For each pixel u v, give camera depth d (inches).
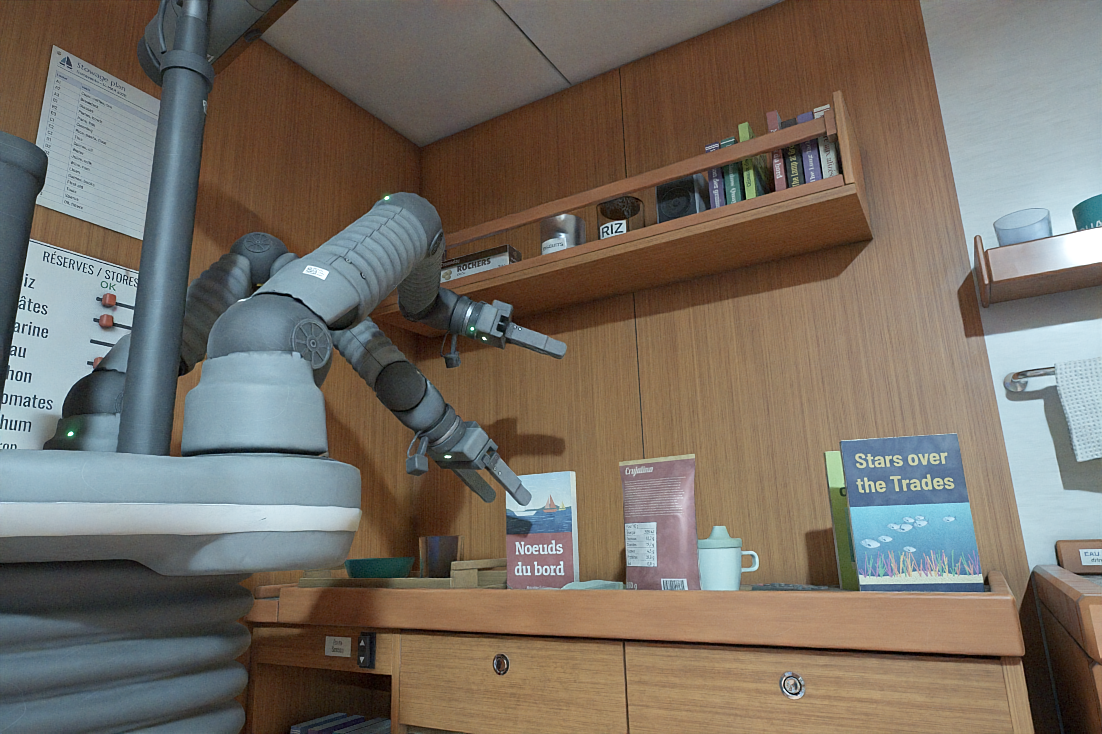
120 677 21.08
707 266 53.46
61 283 42.48
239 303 24.71
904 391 46.50
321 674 53.69
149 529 19.08
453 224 71.24
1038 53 46.40
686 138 59.05
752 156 47.59
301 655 47.08
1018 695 26.97
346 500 23.44
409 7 56.31
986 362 44.38
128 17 49.19
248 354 23.26
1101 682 21.41
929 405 45.57
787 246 50.22
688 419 53.97
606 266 52.82
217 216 52.93
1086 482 40.59
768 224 46.55
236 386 22.53
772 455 50.13
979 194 46.55
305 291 25.56
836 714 30.03
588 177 63.56
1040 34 46.56
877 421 46.99
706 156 48.97
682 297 56.30
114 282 45.24
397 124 71.89
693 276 55.43
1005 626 26.98
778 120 48.39
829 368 49.29
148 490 18.78
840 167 46.34
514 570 46.49
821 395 49.20
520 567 46.29
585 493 57.31
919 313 46.98
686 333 55.49
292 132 60.67
